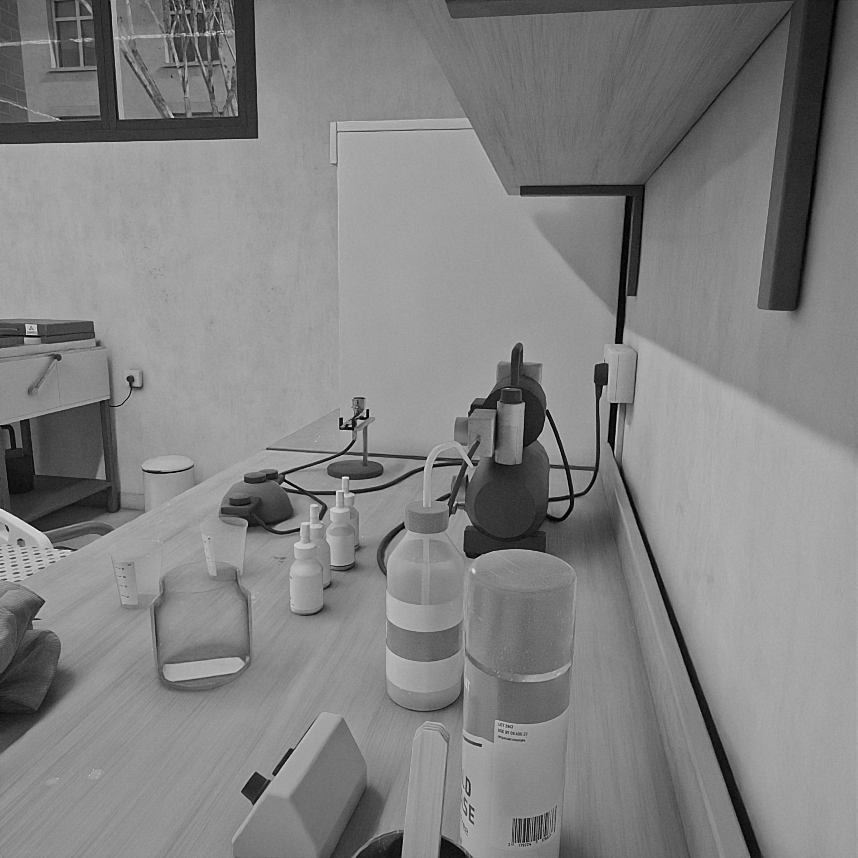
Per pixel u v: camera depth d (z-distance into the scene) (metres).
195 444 3.674
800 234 0.368
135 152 3.409
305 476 1.294
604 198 1.287
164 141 3.370
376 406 1.453
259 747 0.535
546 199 1.306
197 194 3.393
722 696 0.490
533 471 0.885
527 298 1.350
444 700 0.585
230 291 3.463
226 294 3.470
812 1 0.346
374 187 1.361
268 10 3.154
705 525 0.570
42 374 3.149
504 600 0.372
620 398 1.106
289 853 0.418
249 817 0.422
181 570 0.862
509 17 0.434
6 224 3.620
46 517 3.661
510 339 1.372
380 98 3.140
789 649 0.365
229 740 0.543
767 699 0.395
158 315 3.563
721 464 0.529
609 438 1.516
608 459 1.221
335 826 0.436
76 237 3.560
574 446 1.391
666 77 0.550
